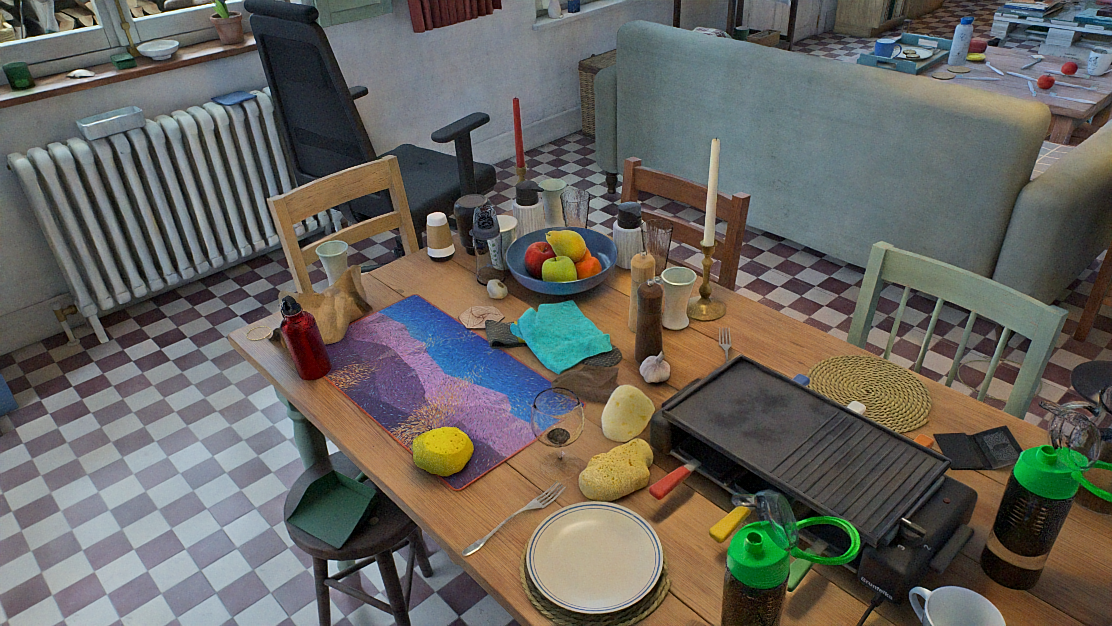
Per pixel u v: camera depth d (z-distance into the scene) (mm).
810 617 1070
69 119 2853
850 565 1100
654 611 1087
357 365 1574
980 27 5904
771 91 2921
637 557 1148
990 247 2576
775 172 3054
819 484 1131
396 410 1455
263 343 1656
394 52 3621
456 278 1838
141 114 2851
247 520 2255
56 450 2538
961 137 2489
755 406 1274
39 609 2047
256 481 2381
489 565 1162
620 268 1842
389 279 1847
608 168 3759
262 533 2214
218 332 3047
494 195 3943
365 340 1644
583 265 1733
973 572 1119
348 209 2733
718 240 1928
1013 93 3641
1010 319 1483
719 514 1222
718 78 3072
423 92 3807
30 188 2686
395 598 1720
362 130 2450
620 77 3447
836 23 5963
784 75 2856
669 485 1213
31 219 2893
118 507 2322
